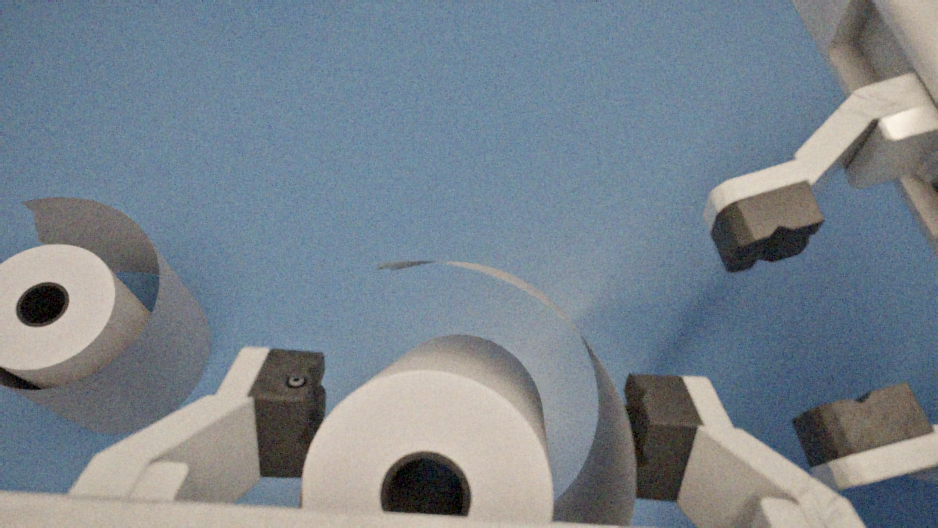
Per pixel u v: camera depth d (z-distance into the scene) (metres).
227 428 0.108
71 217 0.237
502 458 0.111
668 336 0.282
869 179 0.151
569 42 0.349
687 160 0.322
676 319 0.286
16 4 0.332
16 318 0.206
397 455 0.112
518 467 0.111
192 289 0.275
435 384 0.111
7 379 0.218
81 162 0.297
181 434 0.102
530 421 0.115
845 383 0.279
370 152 0.311
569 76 0.339
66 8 0.334
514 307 0.283
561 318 0.282
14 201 0.286
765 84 0.347
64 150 0.299
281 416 0.114
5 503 0.078
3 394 0.252
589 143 0.322
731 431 0.114
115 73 0.319
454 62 0.338
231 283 0.278
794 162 0.139
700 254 0.301
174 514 0.079
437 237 0.294
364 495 0.113
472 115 0.324
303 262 0.284
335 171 0.305
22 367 0.200
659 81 0.343
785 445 0.266
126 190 0.293
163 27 0.333
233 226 0.289
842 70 0.168
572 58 0.345
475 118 0.324
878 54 0.163
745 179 0.140
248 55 0.330
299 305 0.276
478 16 0.352
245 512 0.080
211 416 0.106
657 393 0.122
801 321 0.290
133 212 0.288
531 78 0.337
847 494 0.260
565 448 0.259
